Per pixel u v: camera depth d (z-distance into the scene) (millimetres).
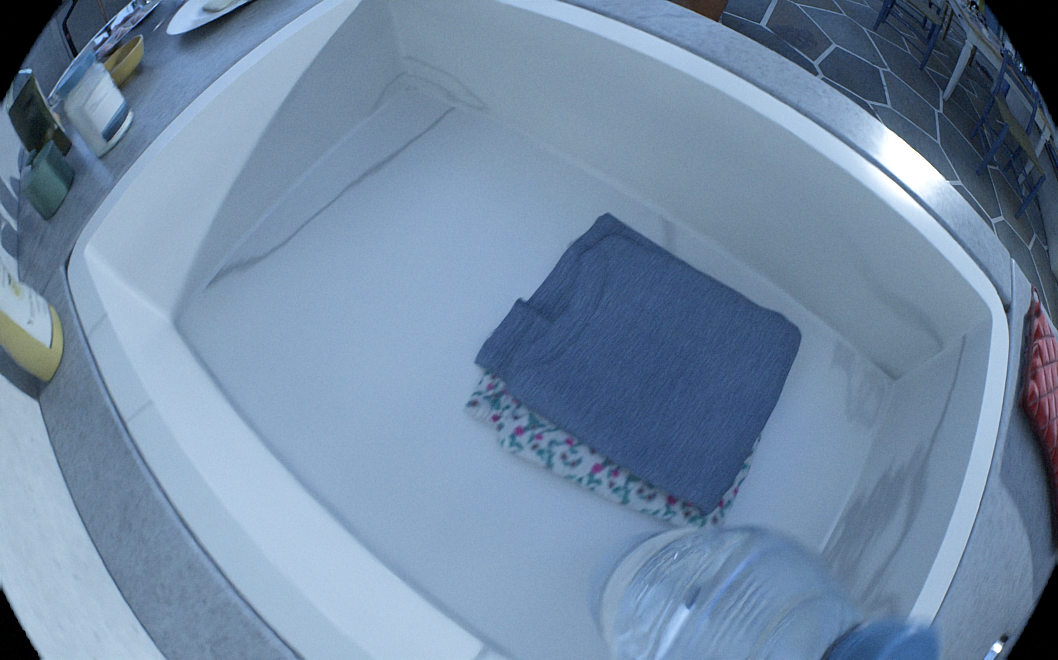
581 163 484
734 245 431
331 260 458
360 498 378
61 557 151
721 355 385
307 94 431
